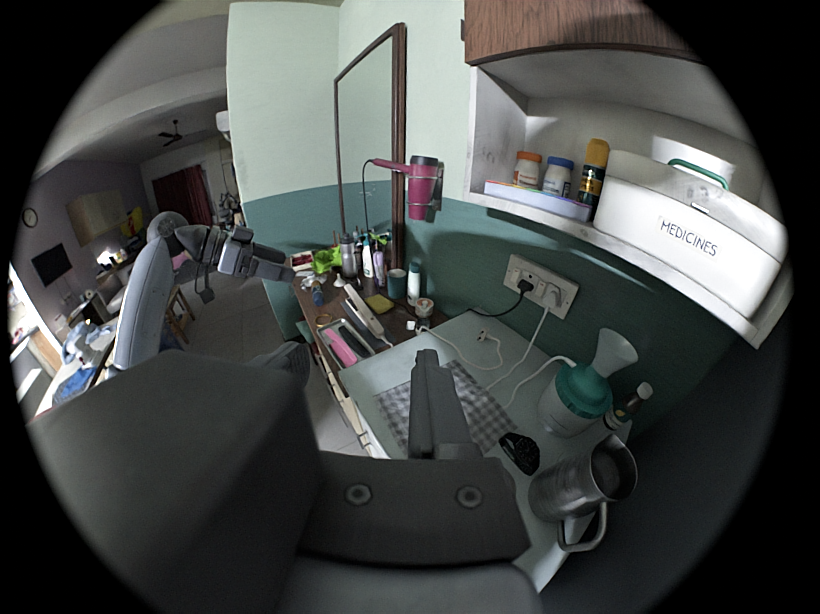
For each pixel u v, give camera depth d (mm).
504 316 591
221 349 1572
